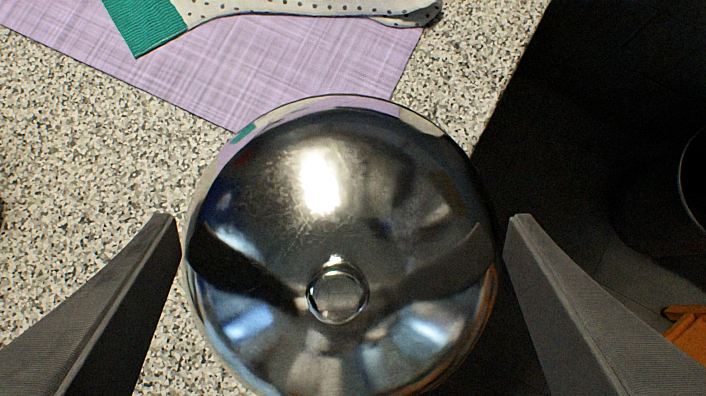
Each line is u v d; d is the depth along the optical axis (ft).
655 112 4.216
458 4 1.278
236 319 0.351
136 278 0.302
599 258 4.270
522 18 1.272
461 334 0.366
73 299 0.276
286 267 0.330
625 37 3.633
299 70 1.229
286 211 0.338
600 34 3.735
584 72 4.226
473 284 0.363
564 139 4.482
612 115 4.534
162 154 1.189
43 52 1.238
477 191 0.386
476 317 0.372
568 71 4.323
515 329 4.143
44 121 1.202
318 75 1.227
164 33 1.237
